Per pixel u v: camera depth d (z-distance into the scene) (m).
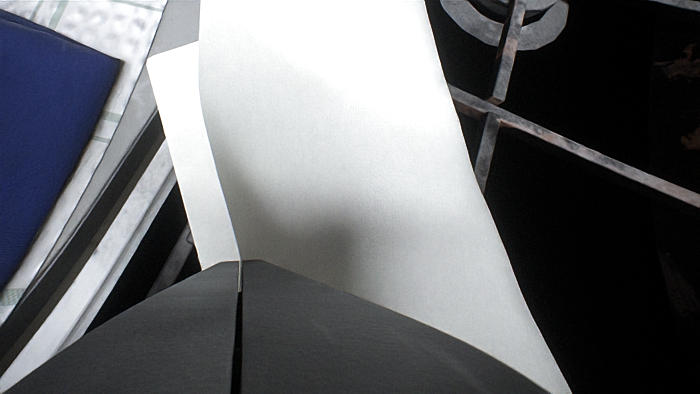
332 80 0.159
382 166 0.159
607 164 0.215
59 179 0.192
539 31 0.285
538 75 0.273
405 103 0.167
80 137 0.200
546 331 0.210
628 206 0.243
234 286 0.072
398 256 0.152
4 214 0.182
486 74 0.268
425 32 0.184
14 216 0.182
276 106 0.143
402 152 0.163
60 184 0.193
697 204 0.213
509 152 0.247
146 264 0.197
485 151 0.203
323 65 0.158
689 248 0.225
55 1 0.243
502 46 0.234
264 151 0.136
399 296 0.148
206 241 0.168
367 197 0.155
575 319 0.215
